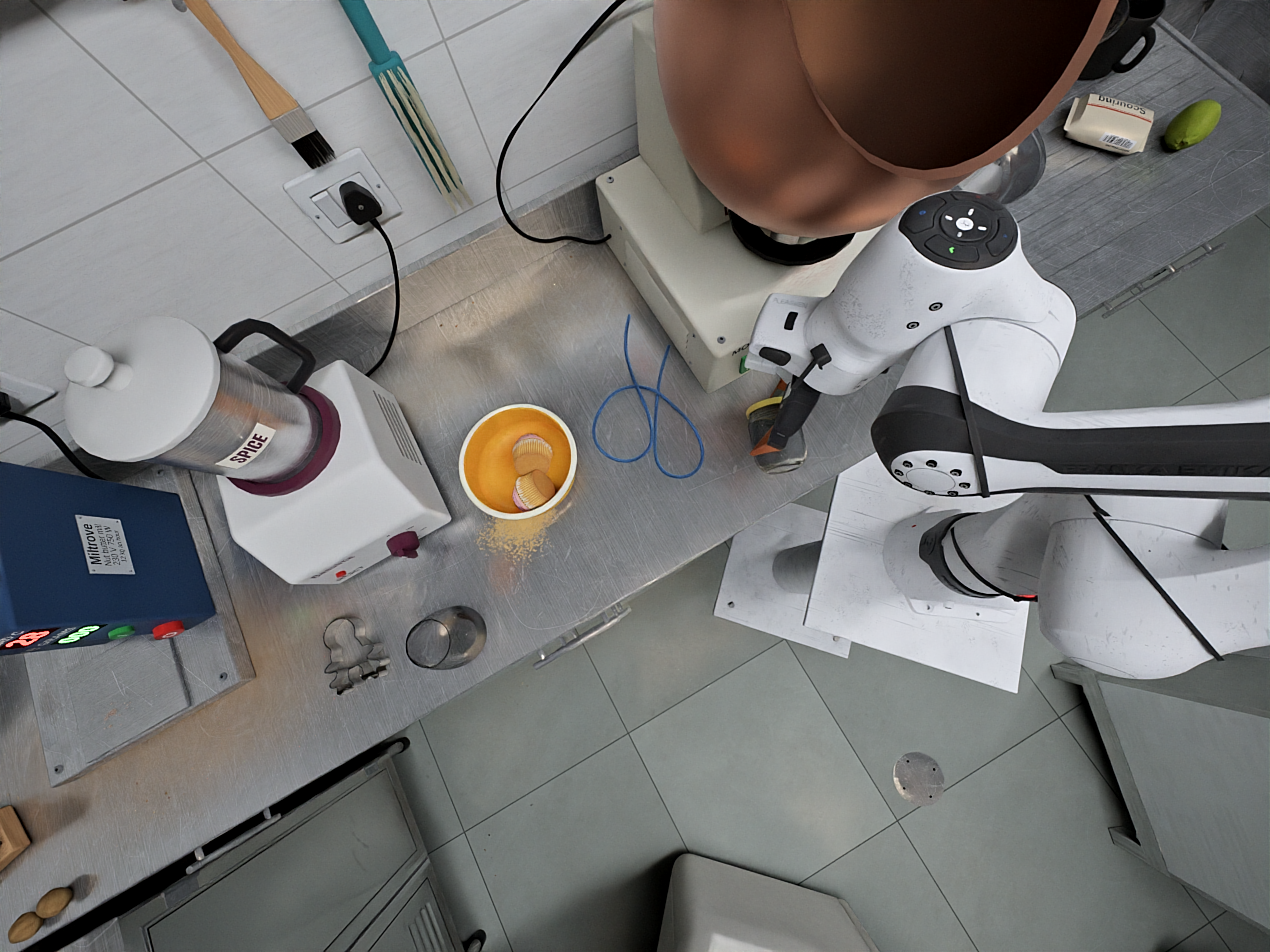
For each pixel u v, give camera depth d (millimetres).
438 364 776
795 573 1246
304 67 467
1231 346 1582
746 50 303
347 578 689
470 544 703
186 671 658
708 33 315
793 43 280
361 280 708
